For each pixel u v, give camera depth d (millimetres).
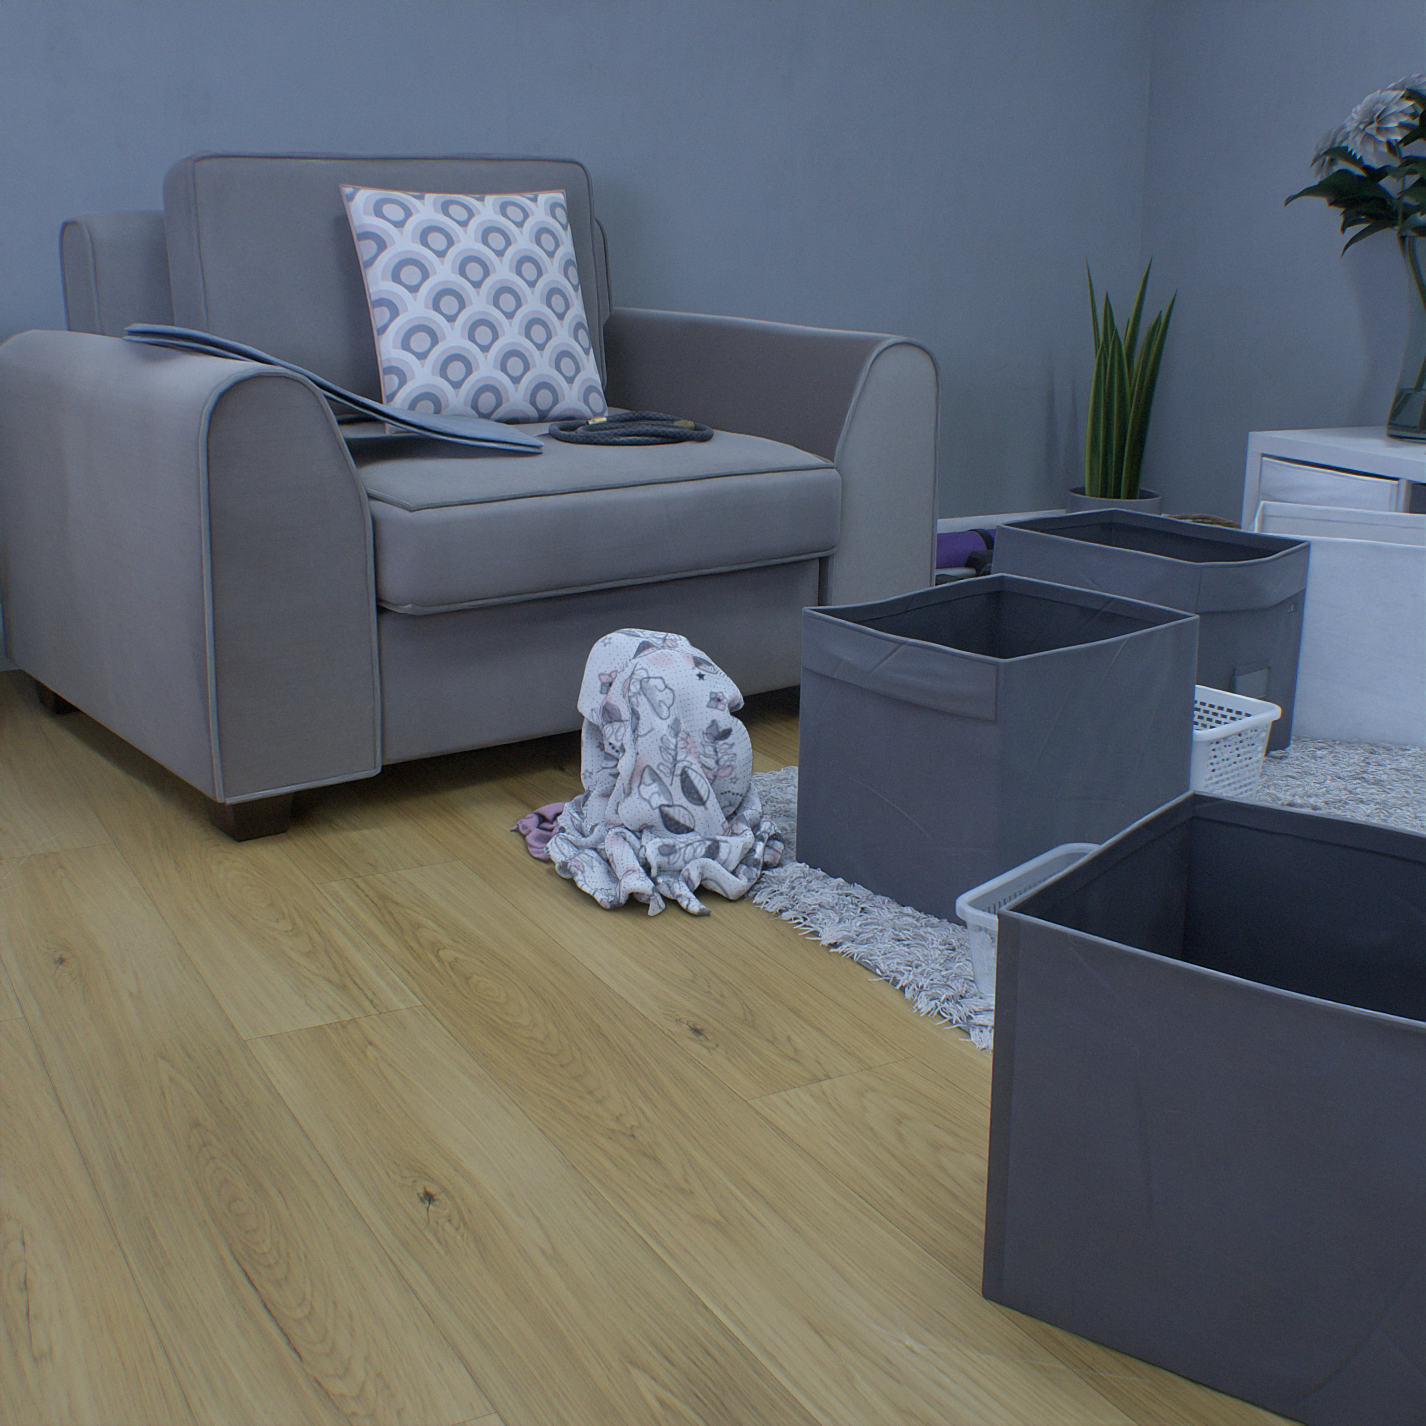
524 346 2828
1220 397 4006
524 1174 1520
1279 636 2627
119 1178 1491
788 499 2619
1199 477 4097
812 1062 1733
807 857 2206
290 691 2254
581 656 2539
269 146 3137
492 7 3273
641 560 2478
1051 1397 1232
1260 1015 1146
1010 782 1958
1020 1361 1273
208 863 2223
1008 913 1255
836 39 3642
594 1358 1271
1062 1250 1292
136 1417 1185
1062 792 2021
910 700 2001
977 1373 1259
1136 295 4198
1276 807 1455
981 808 1973
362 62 3181
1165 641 2100
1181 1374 1251
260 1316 1307
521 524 2345
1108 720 2049
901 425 2806
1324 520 3008
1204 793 1493
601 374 3125
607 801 2231
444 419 2624
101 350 2464
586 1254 1403
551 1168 1531
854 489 2779
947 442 4030
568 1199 1482
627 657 2232
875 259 3819
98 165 3000
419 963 1943
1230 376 3970
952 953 1941
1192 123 3966
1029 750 1969
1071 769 2023
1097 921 1401
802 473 2643
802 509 2641
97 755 2649
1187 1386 1243
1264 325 3861
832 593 2798
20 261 2976
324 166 2769
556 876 2205
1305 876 1449
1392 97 3089
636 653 2222
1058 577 2649
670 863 2132
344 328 2795
